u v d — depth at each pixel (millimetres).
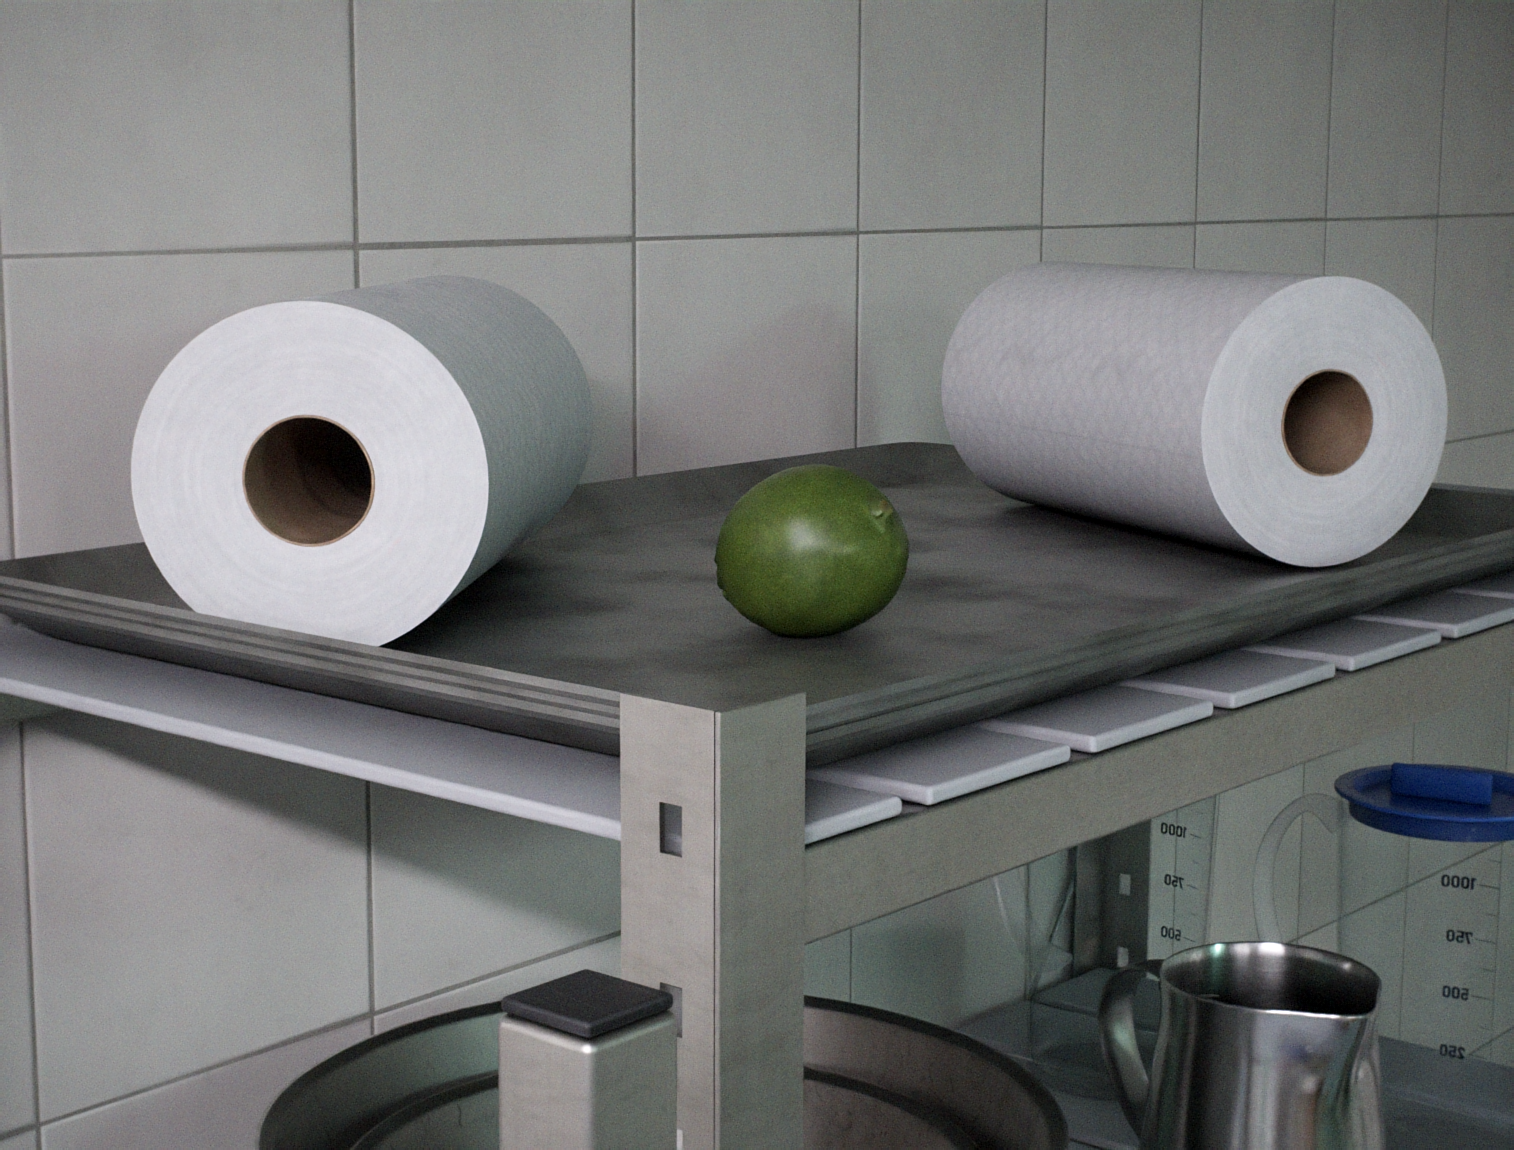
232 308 1058
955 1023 1530
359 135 1101
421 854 1175
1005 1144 1035
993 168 1466
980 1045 1077
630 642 893
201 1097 1090
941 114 1422
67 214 992
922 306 1428
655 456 1269
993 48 1453
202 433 850
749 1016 660
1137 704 835
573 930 1261
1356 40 1787
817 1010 1132
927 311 1432
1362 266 1831
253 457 856
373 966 1160
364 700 823
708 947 651
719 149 1282
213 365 846
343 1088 1055
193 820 1071
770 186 1315
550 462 967
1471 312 1979
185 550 857
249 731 791
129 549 996
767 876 660
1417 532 1167
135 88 1009
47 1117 1030
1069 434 1123
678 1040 662
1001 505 1260
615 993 559
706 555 1094
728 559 885
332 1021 1143
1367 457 1057
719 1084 654
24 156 974
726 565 887
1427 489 1071
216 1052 1094
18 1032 1015
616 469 1249
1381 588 962
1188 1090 1108
